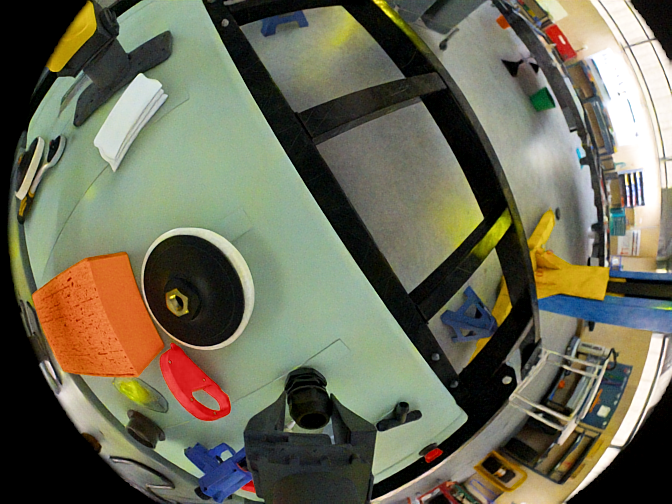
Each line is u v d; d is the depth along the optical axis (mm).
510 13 865
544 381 1905
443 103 426
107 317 73
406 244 903
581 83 2271
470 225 1054
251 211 186
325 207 286
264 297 187
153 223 147
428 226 949
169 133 152
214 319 144
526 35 1052
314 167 283
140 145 138
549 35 1952
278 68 725
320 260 208
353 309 218
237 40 236
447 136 482
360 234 303
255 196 188
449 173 1013
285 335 191
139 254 139
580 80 2245
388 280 316
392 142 899
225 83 173
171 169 155
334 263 212
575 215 2024
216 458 102
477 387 419
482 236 400
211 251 149
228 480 67
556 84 1157
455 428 288
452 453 262
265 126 194
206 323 141
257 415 97
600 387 1167
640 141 1377
